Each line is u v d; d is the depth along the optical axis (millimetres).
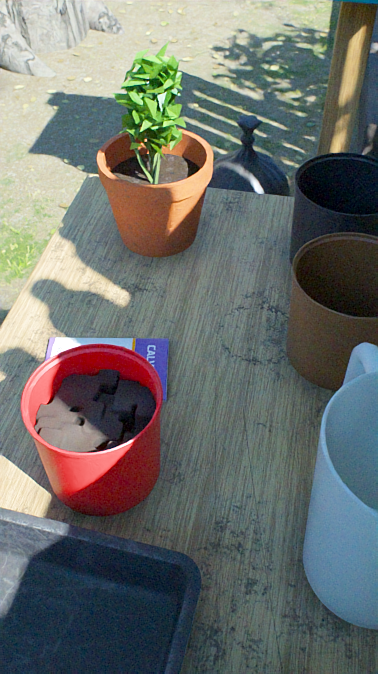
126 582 451
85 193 793
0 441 542
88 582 456
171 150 716
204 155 681
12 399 573
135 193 631
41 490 510
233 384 584
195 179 636
